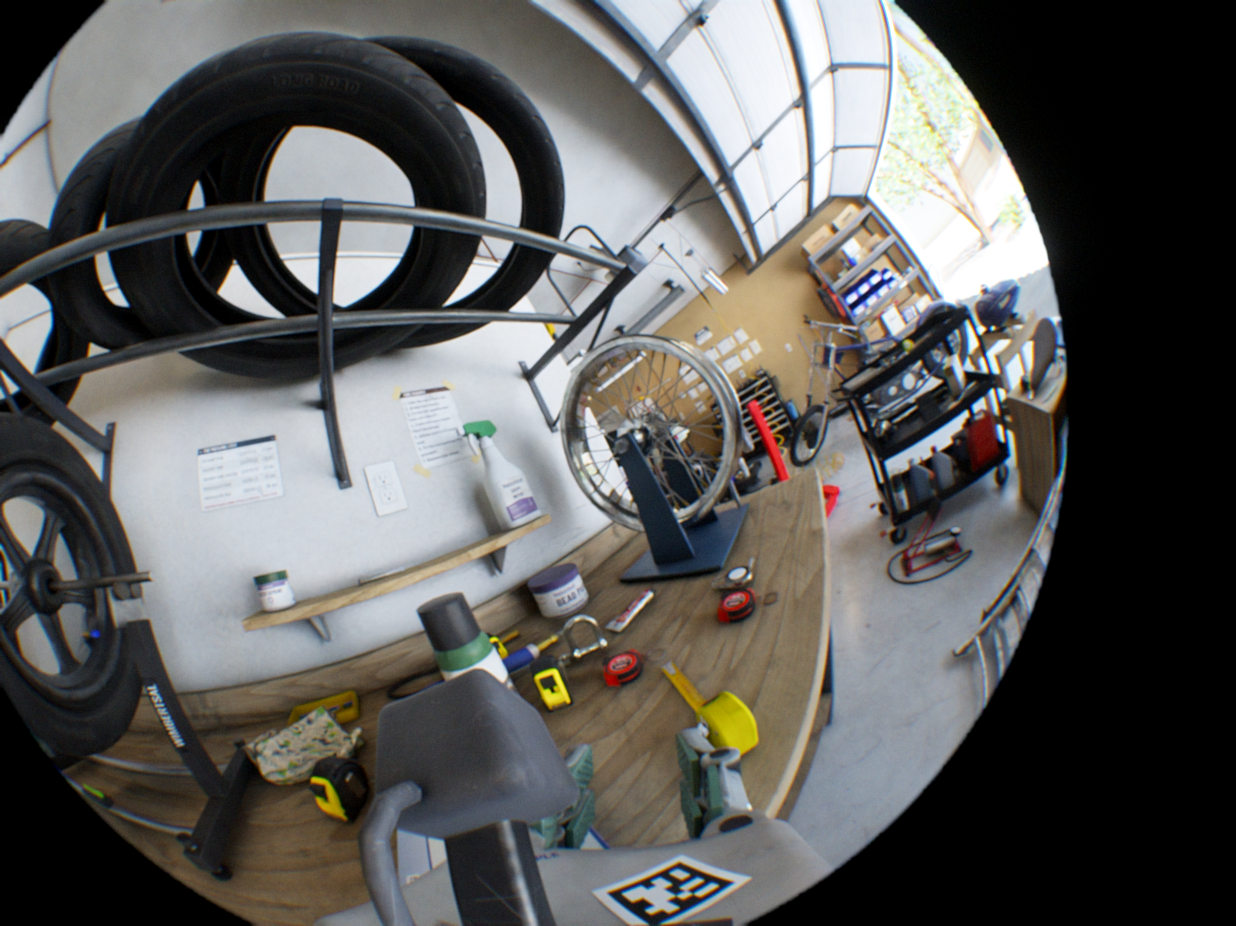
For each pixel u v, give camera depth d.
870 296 1.397
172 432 0.385
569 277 2.489
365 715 0.274
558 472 0.836
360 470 0.588
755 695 0.110
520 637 0.469
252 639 0.312
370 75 0.146
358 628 0.427
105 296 0.148
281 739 0.155
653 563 0.512
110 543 0.149
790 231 2.133
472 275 1.108
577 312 3.143
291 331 0.392
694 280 3.339
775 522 0.361
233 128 0.129
